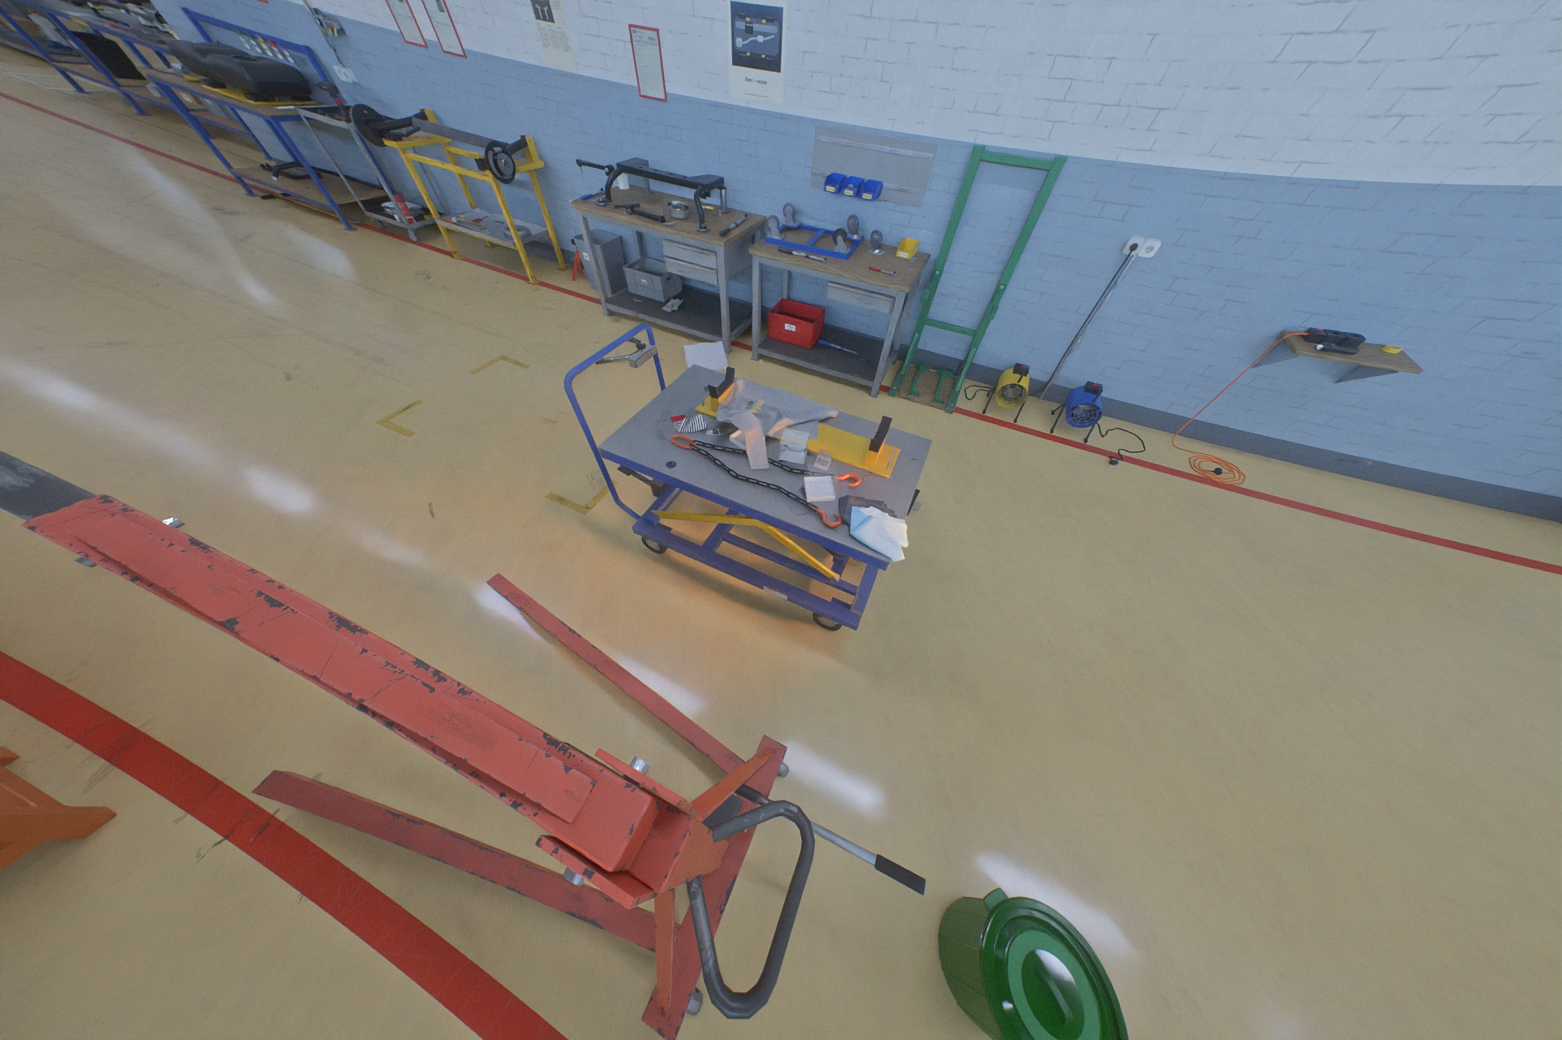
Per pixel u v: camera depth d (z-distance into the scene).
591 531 2.349
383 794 1.558
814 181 3.084
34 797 1.451
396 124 3.801
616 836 0.409
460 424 2.841
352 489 2.433
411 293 3.914
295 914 1.372
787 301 3.574
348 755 1.628
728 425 1.778
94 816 1.474
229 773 1.586
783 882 1.461
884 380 3.518
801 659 1.958
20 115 5.628
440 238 4.733
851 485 1.580
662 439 1.695
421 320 3.635
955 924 1.318
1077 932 1.142
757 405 1.852
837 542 1.427
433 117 3.966
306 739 1.656
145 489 2.350
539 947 1.339
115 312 3.339
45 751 1.624
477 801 1.555
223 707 1.715
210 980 1.298
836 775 1.670
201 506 2.301
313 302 3.678
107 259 3.802
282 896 1.396
